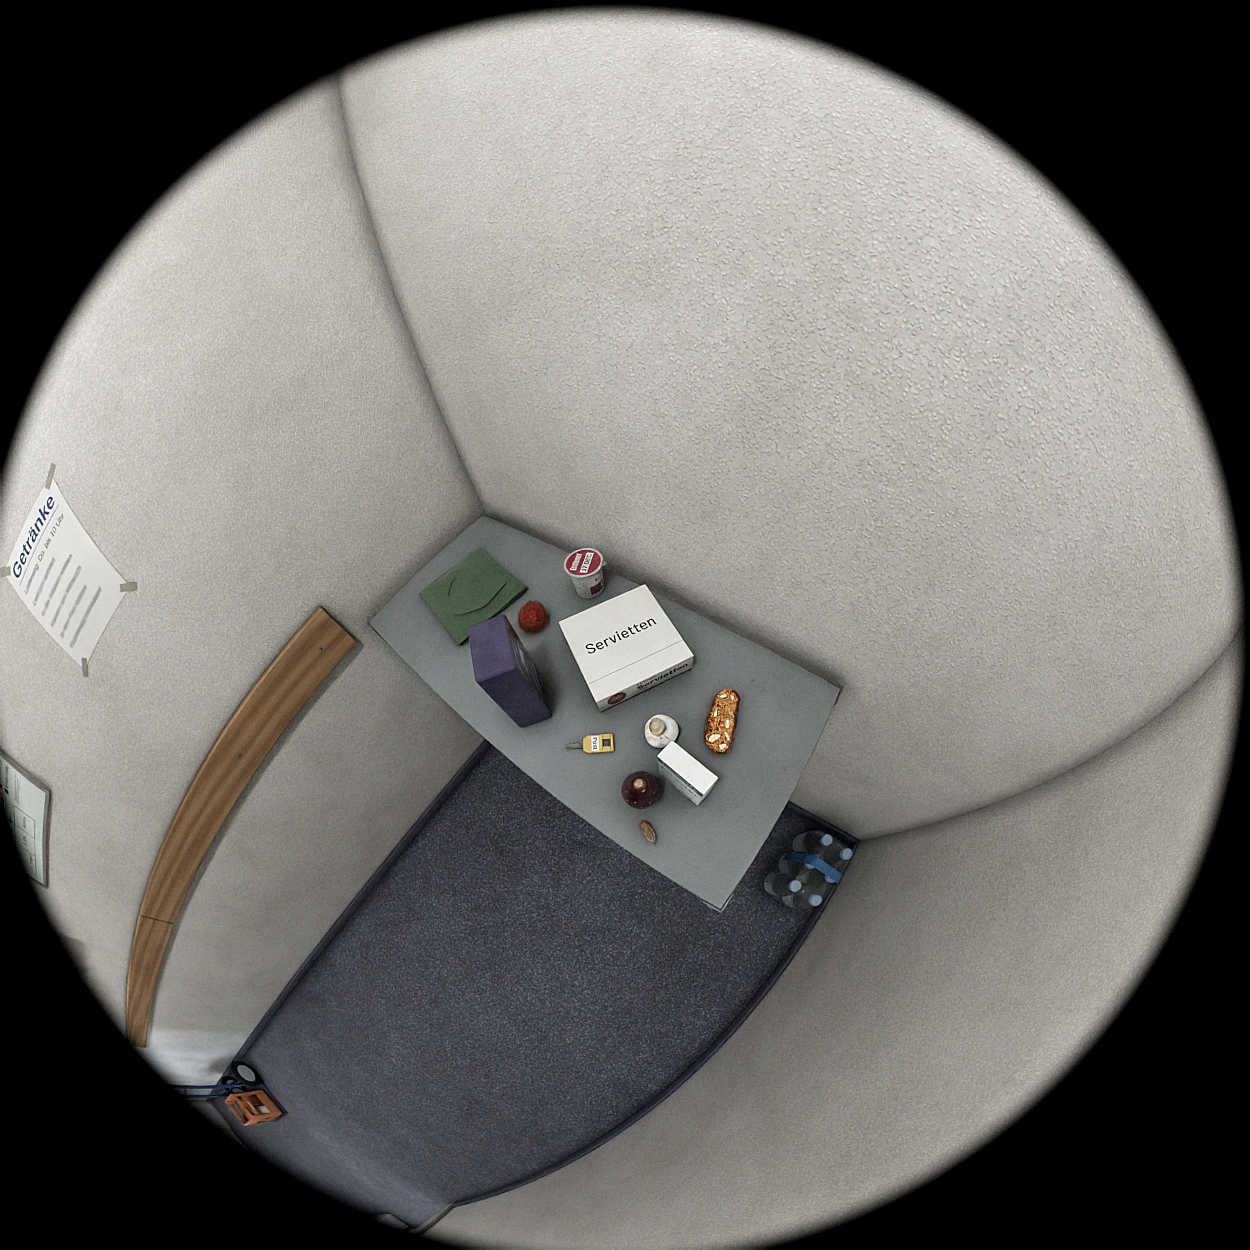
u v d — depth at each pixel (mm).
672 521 581
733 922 1037
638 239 251
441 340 526
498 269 353
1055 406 124
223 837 571
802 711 559
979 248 79
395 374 581
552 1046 822
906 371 218
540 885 1188
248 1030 539
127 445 193
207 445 341
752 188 154
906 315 178
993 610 304
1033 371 123
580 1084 715
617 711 603
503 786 1410
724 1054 676
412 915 1131
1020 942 197
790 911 1021
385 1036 793
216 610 477
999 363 145
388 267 409
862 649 508
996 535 253
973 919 337
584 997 939
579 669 653
